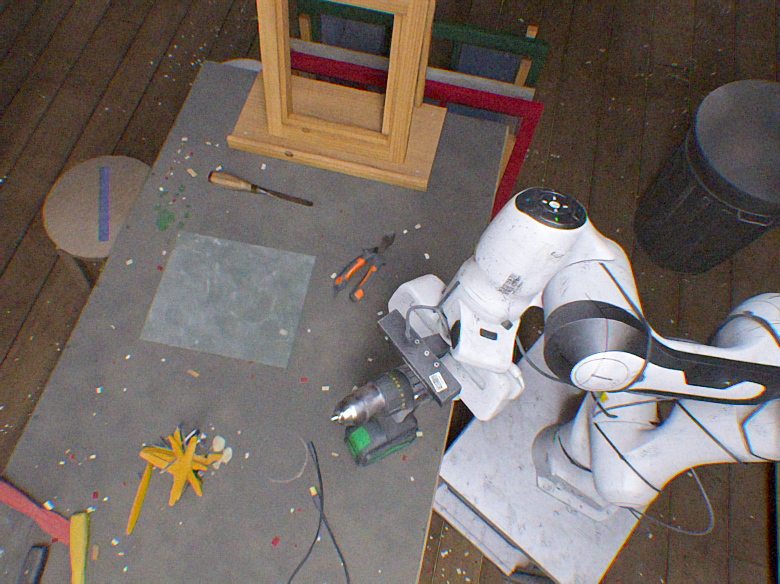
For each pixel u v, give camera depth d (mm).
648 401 959
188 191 1350
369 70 1810
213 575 1040
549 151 2488
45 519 1059
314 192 1358
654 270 2277
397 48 1183
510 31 2754
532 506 1281
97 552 1047
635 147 2508
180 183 1358
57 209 1607
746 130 1778
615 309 556
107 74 2588
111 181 1647
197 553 1053
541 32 2756
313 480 1107
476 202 1359
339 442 1136
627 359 547
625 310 558
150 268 1271
